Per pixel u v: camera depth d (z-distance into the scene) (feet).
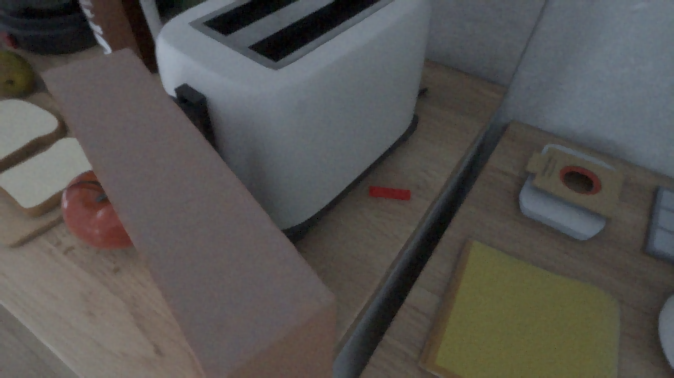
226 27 1.154
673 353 1.213
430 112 1.835
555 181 1.665
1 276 1.255
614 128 1.844
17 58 1.726
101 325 1.163
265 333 0.448
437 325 1.330
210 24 1.107
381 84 1.208
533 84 1.918
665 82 1.623
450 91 1.943
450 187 1.813
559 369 1.238
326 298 0.479
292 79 0.931
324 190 1.277
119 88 0.728
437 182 1.558
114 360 1.102
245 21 1.196
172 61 1.012
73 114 0.676
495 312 1.362
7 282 1.243
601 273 1.506
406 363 1.276
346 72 1.033
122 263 1.294
